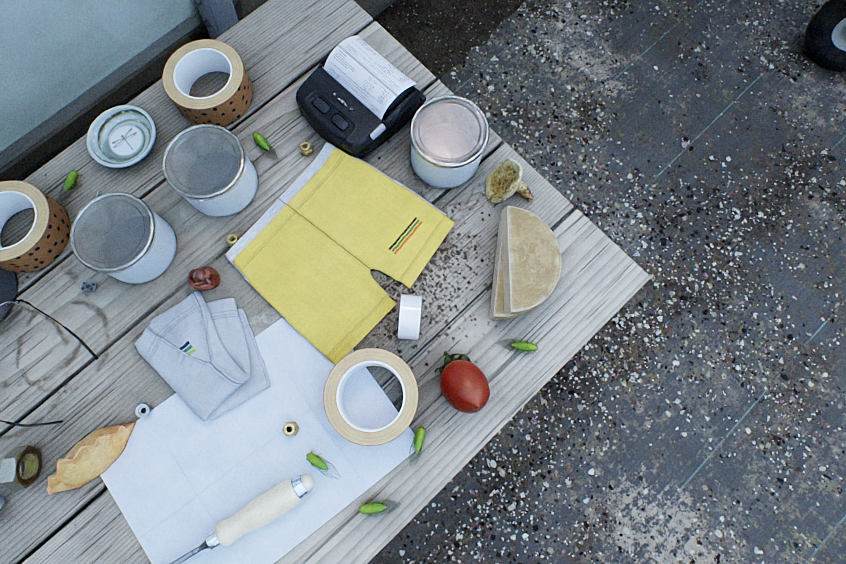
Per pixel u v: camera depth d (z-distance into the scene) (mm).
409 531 1296
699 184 1544
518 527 1303
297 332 678
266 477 633
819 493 1330
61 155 739
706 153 1570
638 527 1304
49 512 621
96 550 611
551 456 1347
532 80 1627
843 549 1301
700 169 1556
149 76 1168
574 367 1402
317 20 801
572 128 1586
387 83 695
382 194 722
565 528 1302
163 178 733
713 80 1635
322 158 735
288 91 769
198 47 728
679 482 1332
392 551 1284
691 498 1323
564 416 1368
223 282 695
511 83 1624
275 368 666
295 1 810
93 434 625
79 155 740
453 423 652
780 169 1558
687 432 1364
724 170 1556
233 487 629
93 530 616
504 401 660
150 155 741
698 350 1420
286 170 737
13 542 613
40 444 640
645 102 1612
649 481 1332
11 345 670
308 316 677
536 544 1292
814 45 1613
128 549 611
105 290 690
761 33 1682
